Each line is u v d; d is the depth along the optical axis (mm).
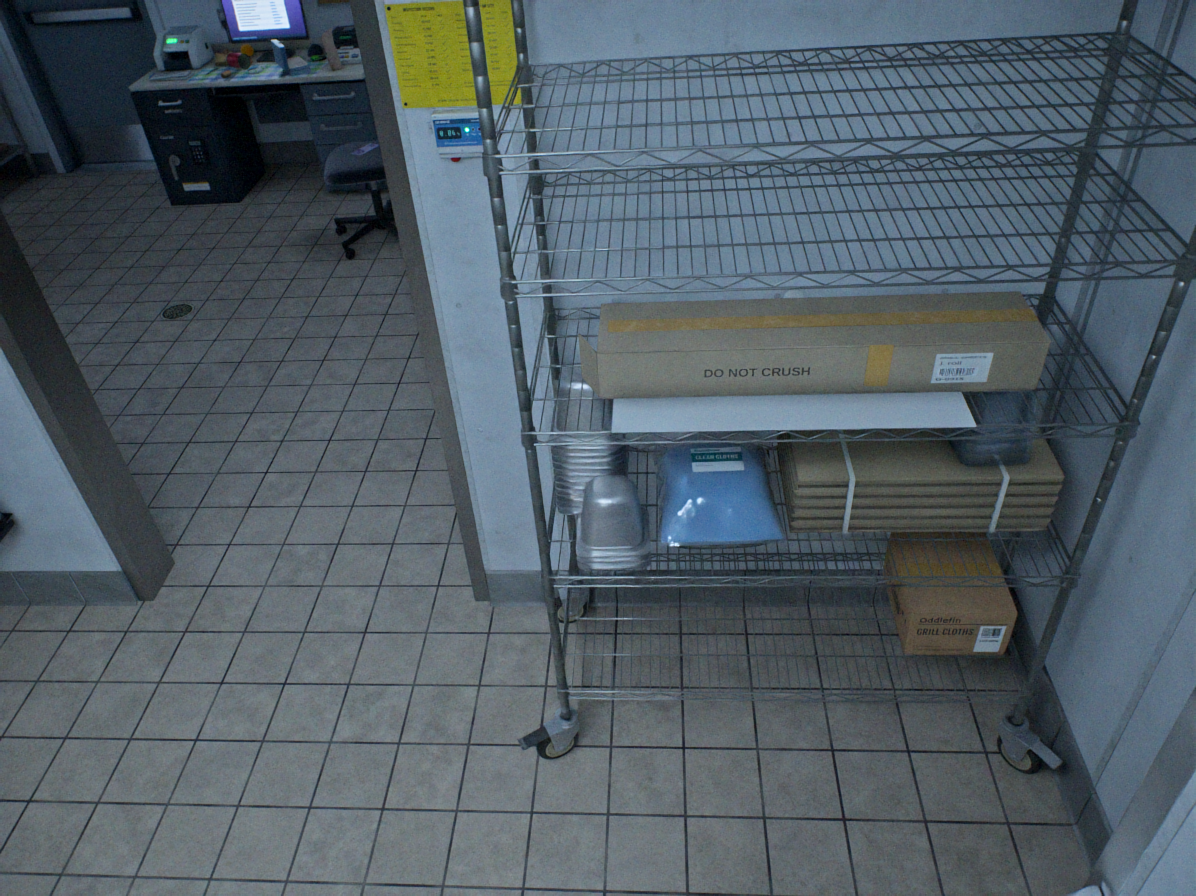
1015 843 2326
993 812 2393
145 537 3155
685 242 2228
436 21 1940
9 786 2660
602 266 2283
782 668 2794
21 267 2566
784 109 2015
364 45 1985
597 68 1986
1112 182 2070
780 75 1971
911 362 1864
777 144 1488
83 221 5873
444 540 3337
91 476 2864
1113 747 2166
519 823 2461
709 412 1906
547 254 2180
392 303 4747
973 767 2496
